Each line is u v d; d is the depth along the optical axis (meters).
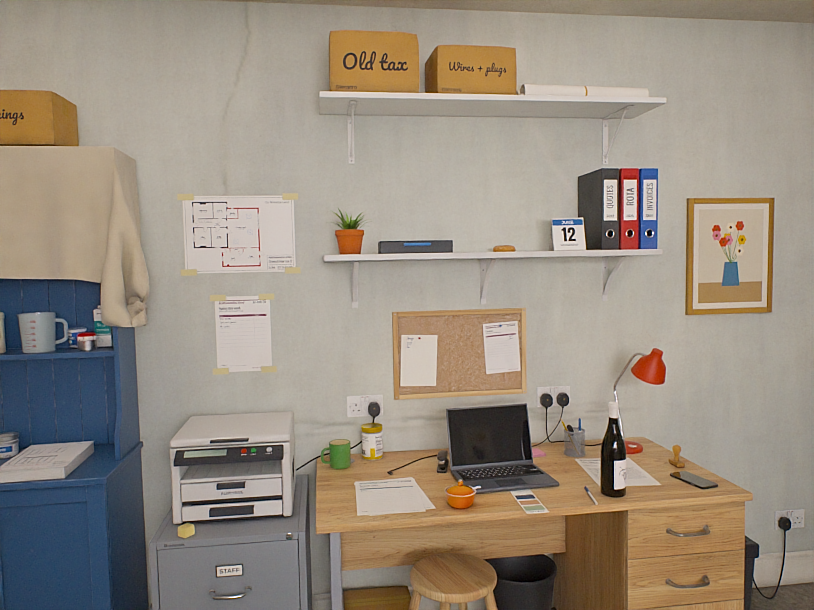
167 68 2.330
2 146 2.021
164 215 2.363
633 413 2.677
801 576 2.824
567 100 2.280
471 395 2.559
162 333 2.390
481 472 2.196
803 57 2.678
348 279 2.473
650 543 1.979
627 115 2.523
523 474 2.170
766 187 2.694
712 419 2.730
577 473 2.214
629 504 1.938
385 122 2.453
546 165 2.554
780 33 2.657
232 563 1.911
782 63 2.667
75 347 2.272
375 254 2.240
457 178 2.507
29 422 2.309
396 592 2.438
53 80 2.280
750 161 2.676
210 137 2.367
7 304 2.272
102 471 2.030
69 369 2.316
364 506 1.946
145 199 2.350
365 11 2.415
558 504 1.934
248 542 1.914
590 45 2.546
